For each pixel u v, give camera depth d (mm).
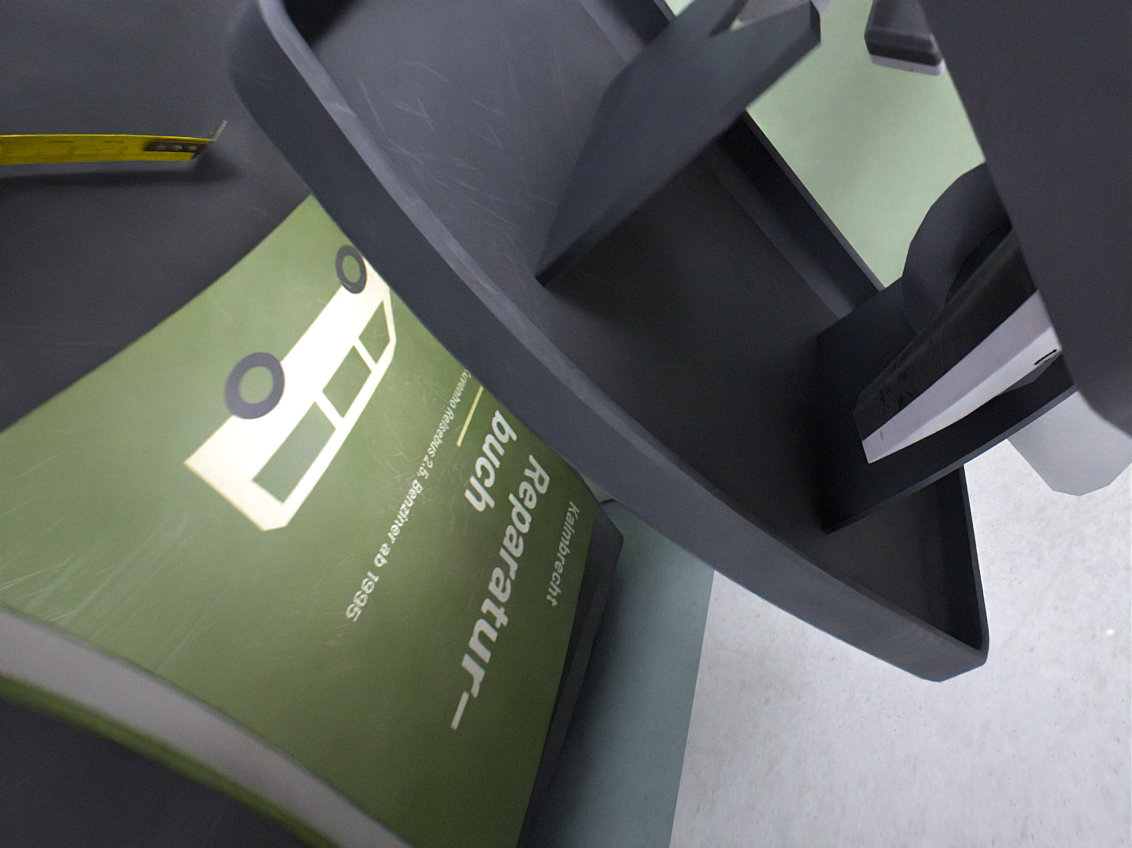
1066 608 230
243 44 53
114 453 158
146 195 196
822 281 161
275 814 175
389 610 202
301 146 56
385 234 60
